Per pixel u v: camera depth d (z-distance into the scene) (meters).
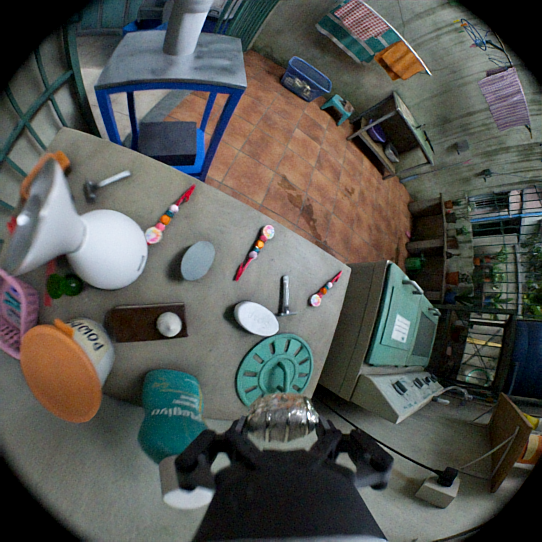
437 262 2.017
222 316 0.339
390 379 0.496
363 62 0.944
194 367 0.310
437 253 1.973
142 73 0.213
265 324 0.352
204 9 0.123
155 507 0.080
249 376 0.361
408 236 2.289
